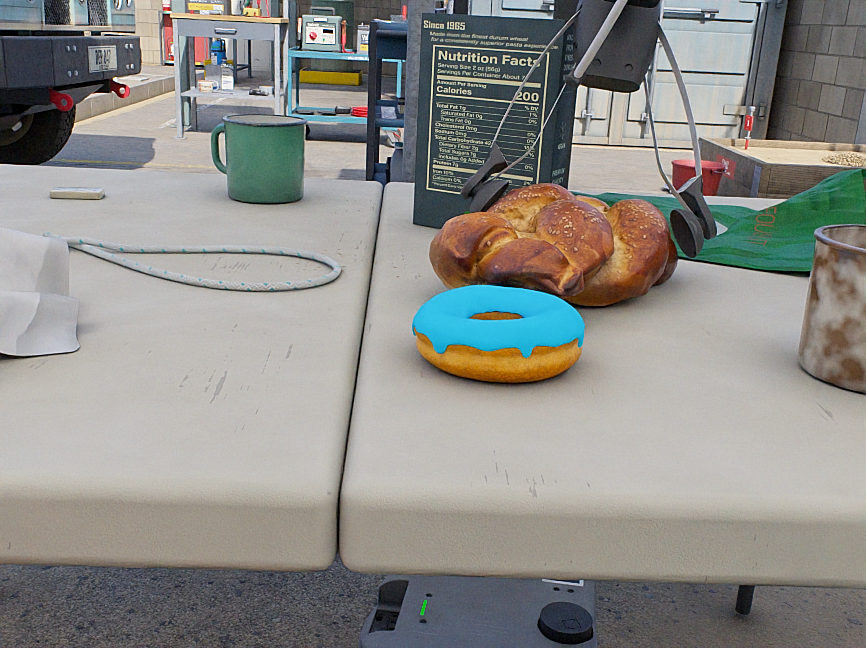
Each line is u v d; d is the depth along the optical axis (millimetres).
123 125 7261
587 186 5619
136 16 14287
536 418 465
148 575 1593
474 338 492
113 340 541
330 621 1497
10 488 384
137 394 469
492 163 704
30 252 549
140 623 1469
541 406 480
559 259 589
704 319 638
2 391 464
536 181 807
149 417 444
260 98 6651
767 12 7196
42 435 420
